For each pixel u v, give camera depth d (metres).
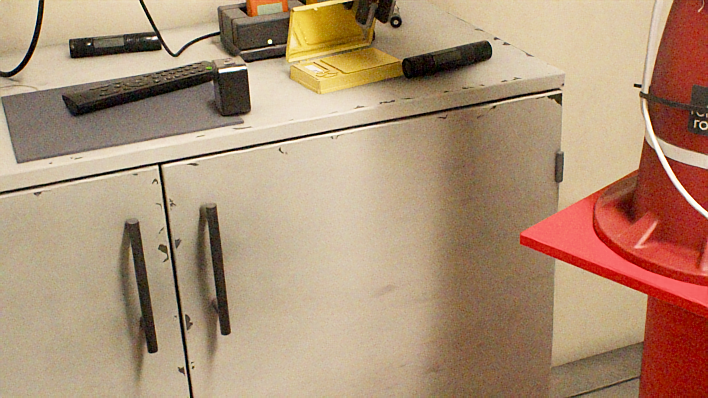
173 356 1.183
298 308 1.222
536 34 1.736
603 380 2.005
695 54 0.764
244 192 1.136
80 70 1.326
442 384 1.355
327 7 1.236
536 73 1.235
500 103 1.218
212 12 1.511
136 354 1.164
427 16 1.487
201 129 1.109
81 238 1.085
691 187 0.794
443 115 1.194
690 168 0.791
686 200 0.800
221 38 1.387
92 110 1.168
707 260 0.786
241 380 1.232
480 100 1.205
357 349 1.279
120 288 1.124
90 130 1.117
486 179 1.253
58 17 1.431
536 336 1.385
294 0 1.385
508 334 1.364
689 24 0.770
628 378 2.008
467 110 1.204
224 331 1.145
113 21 1.461
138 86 1.190
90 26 1.452
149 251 1.120
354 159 1.172
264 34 1.313
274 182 1.145
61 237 1.076
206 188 1.117
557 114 1.255
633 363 2.053
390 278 1.256
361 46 1.302
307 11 1.224
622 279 0.808
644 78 0.820
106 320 1.133
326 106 1.163
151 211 1.103
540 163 1.274
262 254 1.175
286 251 1.186
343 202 1.189
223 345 1.203
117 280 1.119
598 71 1.814
